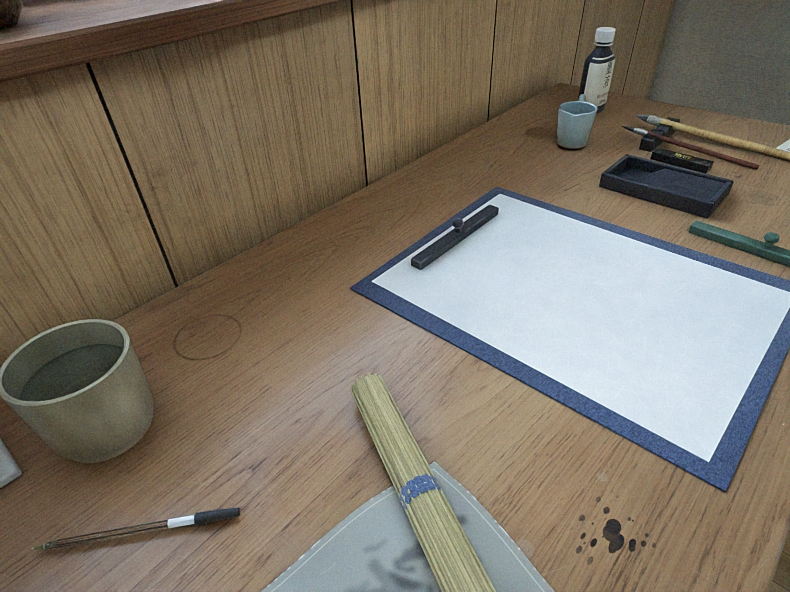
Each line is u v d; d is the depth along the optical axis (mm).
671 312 522
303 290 578
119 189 523
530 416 435
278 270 610
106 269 546
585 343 494
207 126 564
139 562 356
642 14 1292
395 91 757
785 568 1056
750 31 1341
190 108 543
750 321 508
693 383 452
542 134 878
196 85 538
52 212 487
